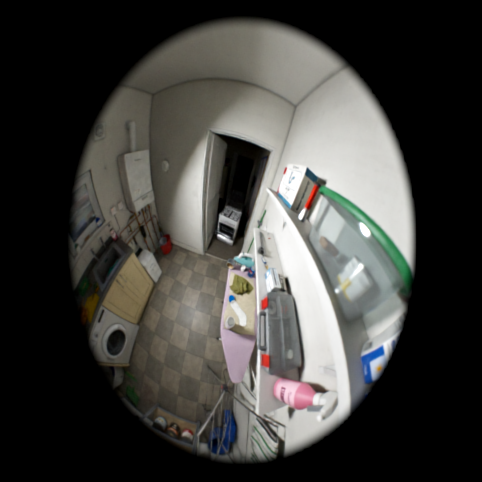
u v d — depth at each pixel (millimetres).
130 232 796
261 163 2497
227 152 3414
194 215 1466
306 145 433
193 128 735
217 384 605
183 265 1668
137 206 722
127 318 397
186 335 928
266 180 1107
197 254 1974
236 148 3306
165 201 1308
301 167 315
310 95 254
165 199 1286
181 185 1169
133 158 434
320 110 221
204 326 1125
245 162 5396
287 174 442
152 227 1363
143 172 679
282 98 490
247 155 3457
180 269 1585
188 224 1576
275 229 834
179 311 1109
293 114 577
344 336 52
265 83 379
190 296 1348
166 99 380
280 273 560
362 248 120
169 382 365
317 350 169
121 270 423
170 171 1026
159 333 738
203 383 559
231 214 2249
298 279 415
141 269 771
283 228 683
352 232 163
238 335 587
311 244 214
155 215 1373
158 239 1623
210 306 1373
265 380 173
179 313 1090
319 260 171
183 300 1252
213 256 2091
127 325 370
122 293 402
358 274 78
